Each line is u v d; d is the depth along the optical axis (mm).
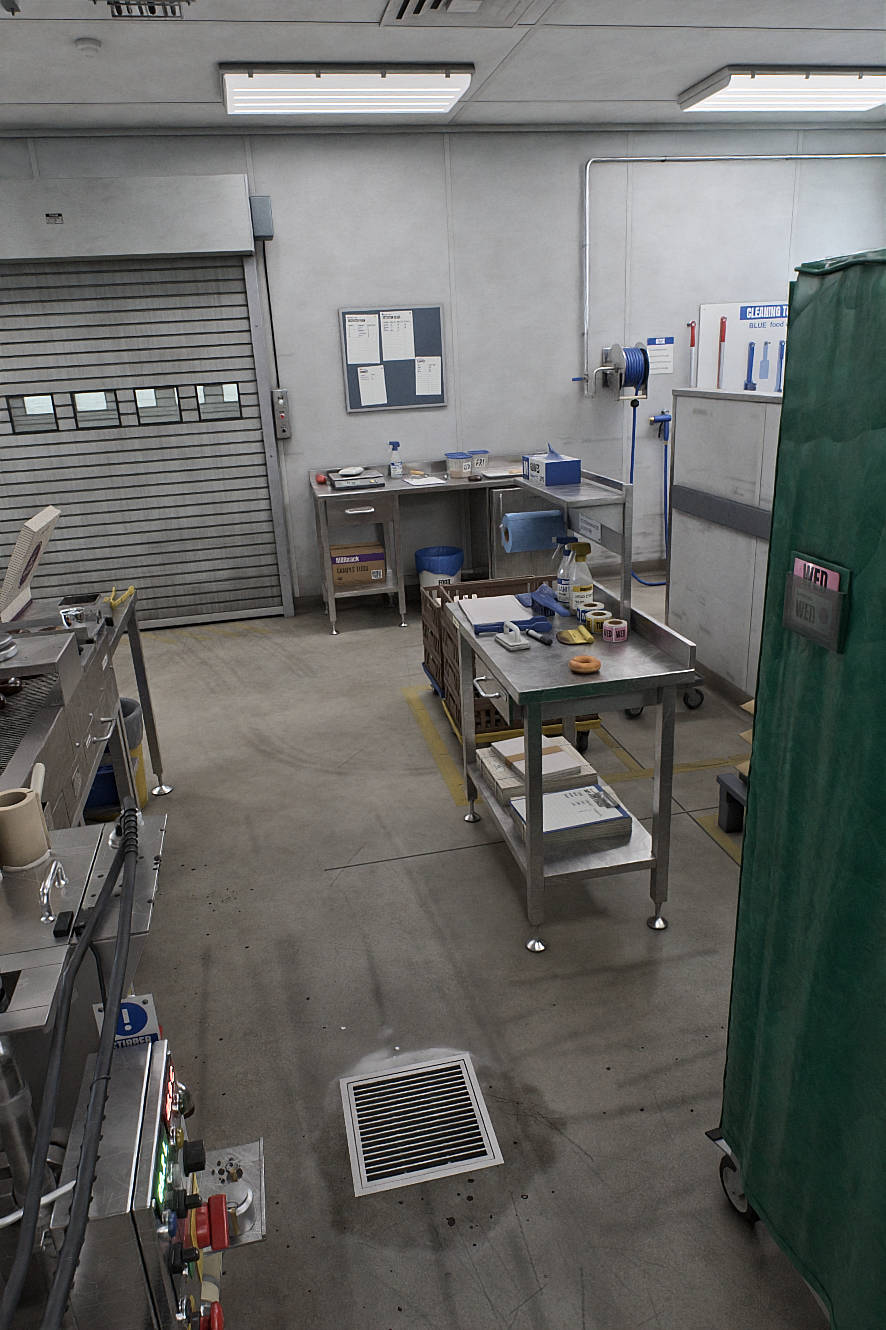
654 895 2631
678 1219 1780
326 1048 2273
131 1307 883
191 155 5154
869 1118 1235
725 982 2426
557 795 2842
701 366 6198
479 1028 2312
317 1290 1683
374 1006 2411
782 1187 1472
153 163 5127
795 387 1212
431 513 6148
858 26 3988
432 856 3111
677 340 6115
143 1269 872
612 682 2319
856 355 1085
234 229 5034
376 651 5282
